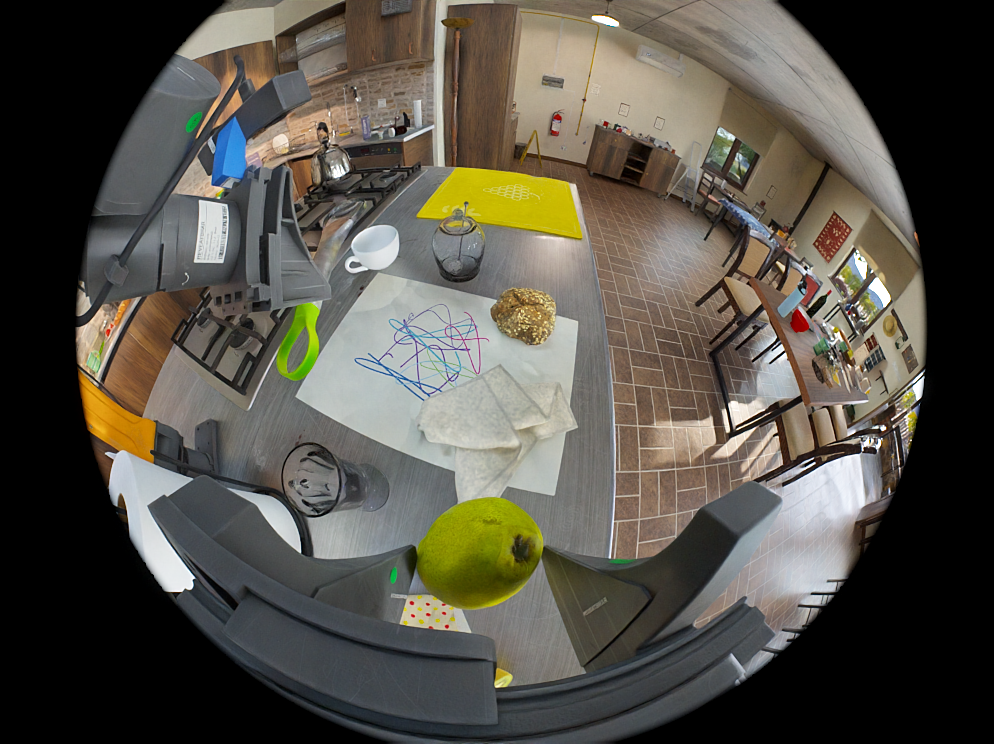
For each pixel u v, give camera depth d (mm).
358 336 388
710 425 1237
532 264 535
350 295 441
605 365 398
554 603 183
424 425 292
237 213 85
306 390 317
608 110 2956
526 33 2093
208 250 69
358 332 392
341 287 452
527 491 277
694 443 1168
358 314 415
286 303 127
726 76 1528
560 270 532
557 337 423
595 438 324
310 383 325
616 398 1340
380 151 1457
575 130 3389
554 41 2150
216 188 1041
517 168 3436
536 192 769
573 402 356
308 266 164
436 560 78
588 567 56
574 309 467
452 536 87
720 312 1897
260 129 77
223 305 108
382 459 281
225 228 77
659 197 3671
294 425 282
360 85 1357
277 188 106
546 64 2513
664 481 1040
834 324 1784
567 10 1554
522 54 2418
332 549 192
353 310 419
